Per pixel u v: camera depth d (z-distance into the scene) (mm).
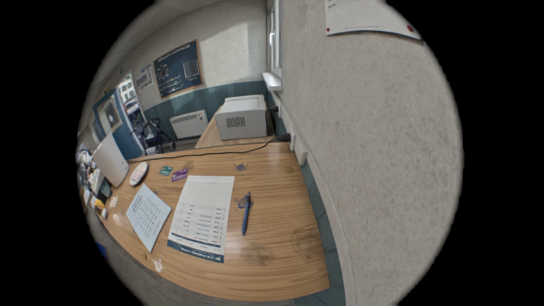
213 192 376
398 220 68
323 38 155
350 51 108
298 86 381
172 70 1088
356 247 131
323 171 277
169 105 1494
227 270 205
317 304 167
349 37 92
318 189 300
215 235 274
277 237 280
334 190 227
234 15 731
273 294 160
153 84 1119
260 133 950
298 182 411
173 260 186
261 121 876
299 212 332
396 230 66
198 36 853
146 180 386
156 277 392
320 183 285
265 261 231
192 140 2089
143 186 352
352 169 170
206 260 216
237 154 514
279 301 518
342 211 193
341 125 190
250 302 503
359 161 152
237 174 437
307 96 321
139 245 164
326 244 233
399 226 63
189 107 1624
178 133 1806
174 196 351
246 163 476
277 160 487
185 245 233
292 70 411
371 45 65
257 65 1357
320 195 287
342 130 189
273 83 687
